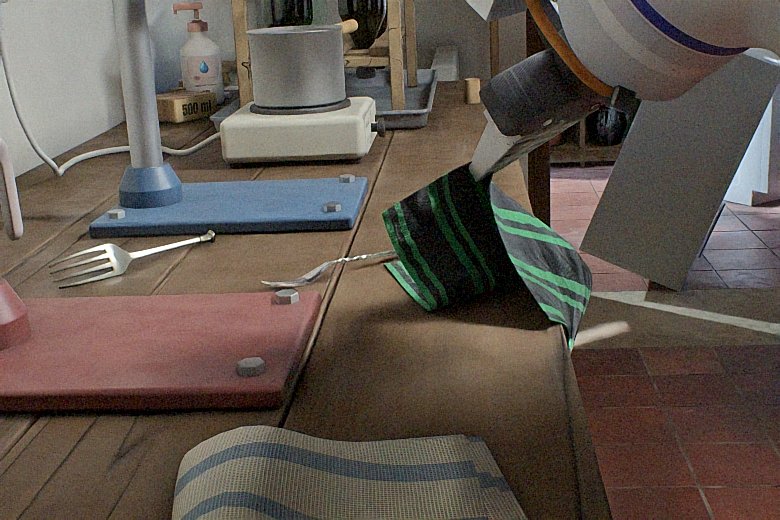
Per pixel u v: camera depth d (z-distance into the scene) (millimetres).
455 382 598
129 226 948
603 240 3424
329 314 721
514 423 542
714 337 2999
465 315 706
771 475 2220
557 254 747
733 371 2759
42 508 481
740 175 4426
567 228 4226
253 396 570
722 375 2737
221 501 421
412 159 1244
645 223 3368
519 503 464
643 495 2167
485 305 723
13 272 861
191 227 944
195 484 454
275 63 1230
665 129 3268
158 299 727
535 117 589
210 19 2270
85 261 822
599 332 3083
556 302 718
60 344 649
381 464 488
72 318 696
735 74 3164
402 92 1468
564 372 604
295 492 448
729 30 500
